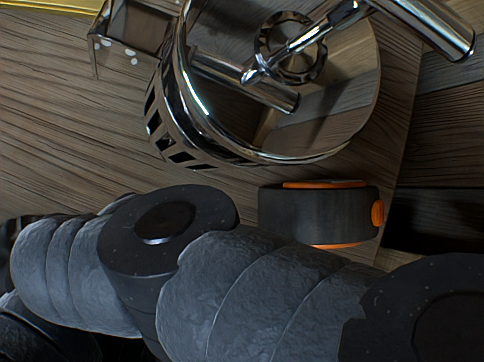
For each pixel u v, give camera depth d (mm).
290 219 234
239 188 275
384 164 315
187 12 117
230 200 58
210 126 120
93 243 56
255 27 123
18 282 59
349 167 303
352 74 134
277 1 126
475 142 378
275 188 251
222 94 119
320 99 130
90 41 153
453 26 78
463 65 426
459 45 81
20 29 228
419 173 455
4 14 224
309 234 227
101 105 247
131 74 254
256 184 279
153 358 71
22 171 229
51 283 56
